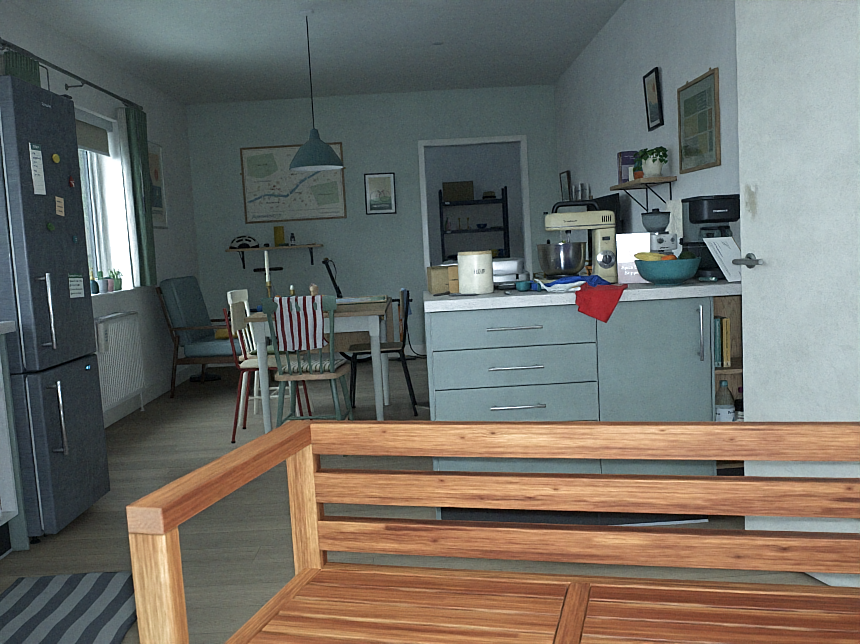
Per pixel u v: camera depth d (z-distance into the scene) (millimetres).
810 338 2513
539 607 1750
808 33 2410
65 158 3575
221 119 8076
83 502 3562
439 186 11412
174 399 6543
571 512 3149
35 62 4459
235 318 5084
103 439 3826
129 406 6046
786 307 2606
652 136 4861
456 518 3145
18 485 3225
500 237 11494
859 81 2241
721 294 2984
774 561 1745
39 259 3278
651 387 3038
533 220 8216
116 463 4581
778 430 1714
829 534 1738
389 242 8219
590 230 6274
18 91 3168
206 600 2695
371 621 1739
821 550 1717
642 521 3156
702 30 3921
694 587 1801
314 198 8154
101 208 6200
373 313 4709
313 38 5795
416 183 8164
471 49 6408
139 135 6108
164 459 4615
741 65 2717
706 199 3231
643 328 3015
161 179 7125
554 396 3036
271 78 7062
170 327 6573
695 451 1763
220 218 8173
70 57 5345
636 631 1618
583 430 1821
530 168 8164
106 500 3881
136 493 3973
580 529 1861
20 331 3216
